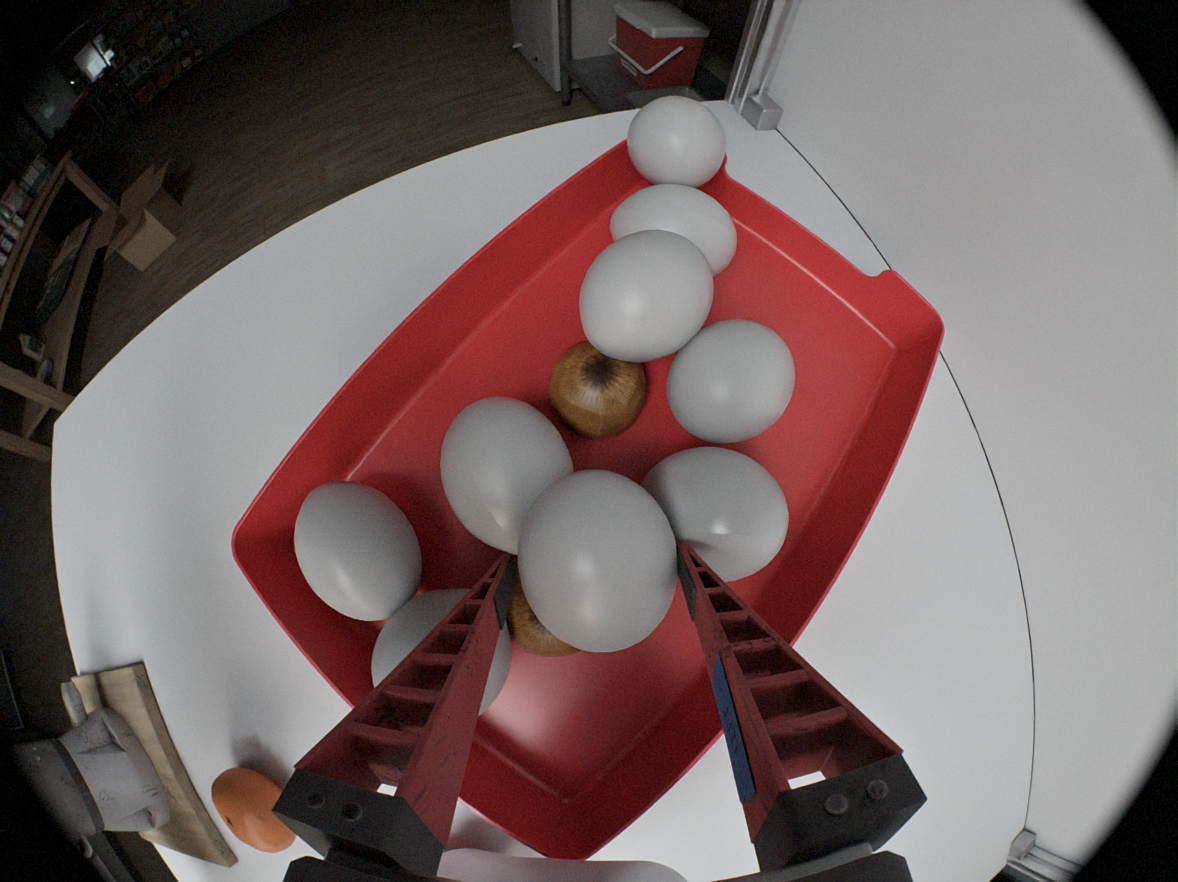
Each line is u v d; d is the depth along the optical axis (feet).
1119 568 0.359
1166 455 0.233
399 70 5.161
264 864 0.468
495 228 0.907
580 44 3.994
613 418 0.696
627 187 0.899
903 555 0.725
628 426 0.748
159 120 6.015
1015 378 0.635
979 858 0.422
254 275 0.887
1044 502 0.605
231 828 0.397
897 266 0.888
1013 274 0.549
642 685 0.656
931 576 0.711
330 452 0.671
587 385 0.676
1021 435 0.653
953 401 0.819
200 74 6.726
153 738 0.496
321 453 0.652
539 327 0.823
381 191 0.949
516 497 0.549
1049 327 0.500
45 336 3.077
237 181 4.536
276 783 0.563
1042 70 0.217
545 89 4.829
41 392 2.427
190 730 0.568
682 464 0.581
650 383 0.796
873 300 0.792
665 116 0.621
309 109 4.973
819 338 0.831
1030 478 0.644
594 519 0.439
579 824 0.518
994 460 0.758
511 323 0.825
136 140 5.896
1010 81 0.306
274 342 0.832
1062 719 0.450
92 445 0.750
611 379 0.677
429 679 0.314
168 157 5.124
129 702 0.513
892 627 0.686
